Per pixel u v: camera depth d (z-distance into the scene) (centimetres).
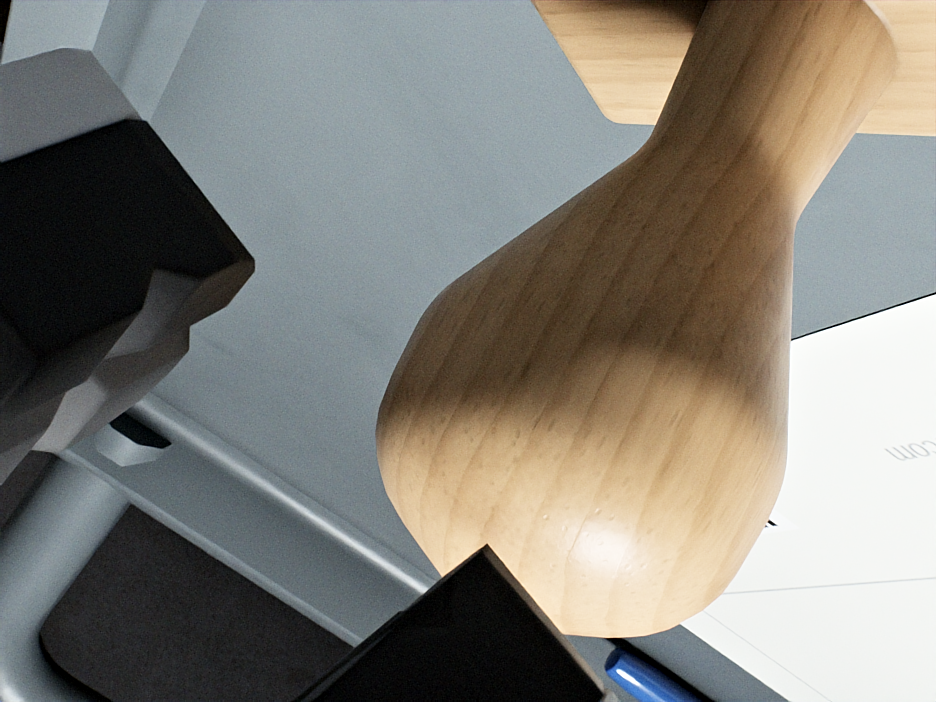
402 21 20.5
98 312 7.2
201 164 27.8
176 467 43.1
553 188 22.2
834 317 21.3
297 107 24.1
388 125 23.1
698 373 11.1
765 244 12.2
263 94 24.3
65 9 19.3
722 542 11.3
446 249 25.7
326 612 43.7
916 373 21.4
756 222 12.3
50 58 7.9
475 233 24.7
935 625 28.5
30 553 44.2
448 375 11.3
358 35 21.4
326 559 44.1
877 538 26.6
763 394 11.5
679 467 10.9
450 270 26.3
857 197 18.7
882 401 22.5
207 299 8.1
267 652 210.0
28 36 20.5
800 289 21.1
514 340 11.1
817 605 30.7
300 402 36.7
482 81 20.8
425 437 11.3
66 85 7.9
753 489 11.4
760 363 11.6
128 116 8.0
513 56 19.9
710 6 13.7
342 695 6.8
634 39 15.3
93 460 42.4
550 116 20.7
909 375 21.5
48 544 44.0
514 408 10.9
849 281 20.4
